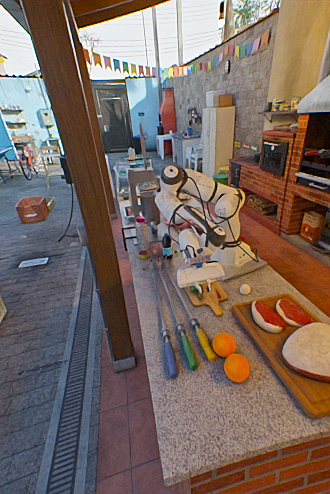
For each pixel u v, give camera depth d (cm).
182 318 113.5
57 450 160.5
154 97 1135.6
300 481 93.1
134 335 227.5
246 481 86.0
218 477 81.6
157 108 1154.4
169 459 71.4
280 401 82.2
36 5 108.5
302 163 315.9
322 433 76.1
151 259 147.1
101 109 1119.6
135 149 1150.2
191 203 250.3
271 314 105.0
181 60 1090.2
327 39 319.7
